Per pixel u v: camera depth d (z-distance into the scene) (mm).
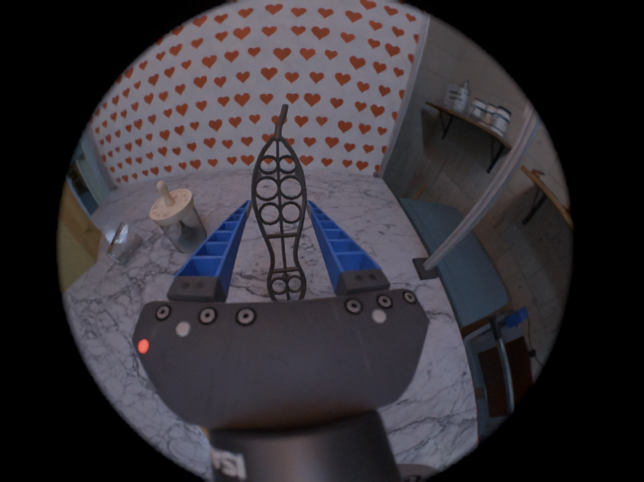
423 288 350
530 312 341
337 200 516
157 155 461
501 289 477
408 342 52
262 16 185
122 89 191
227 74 319
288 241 394
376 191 584
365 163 622
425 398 199
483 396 203
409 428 165
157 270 297
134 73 173
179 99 333
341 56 313
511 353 350
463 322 394
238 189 505
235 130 473
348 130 514
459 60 437
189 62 246
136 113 298
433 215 716
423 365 241
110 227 344
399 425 171
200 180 529
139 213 399
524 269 409
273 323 55
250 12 164
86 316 164
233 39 230
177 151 477
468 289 467
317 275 346
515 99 252
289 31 241
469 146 656
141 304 242
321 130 511
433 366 238
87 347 122
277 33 242
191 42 191
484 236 649
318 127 502
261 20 196
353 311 63
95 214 368
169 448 86
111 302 217
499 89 310
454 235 284
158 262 310
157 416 121
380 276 88
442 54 458
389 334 55
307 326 56
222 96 371
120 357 159
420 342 53
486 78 346
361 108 451
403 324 59
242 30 212
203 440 124
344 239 118
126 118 289
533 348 266
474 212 232
